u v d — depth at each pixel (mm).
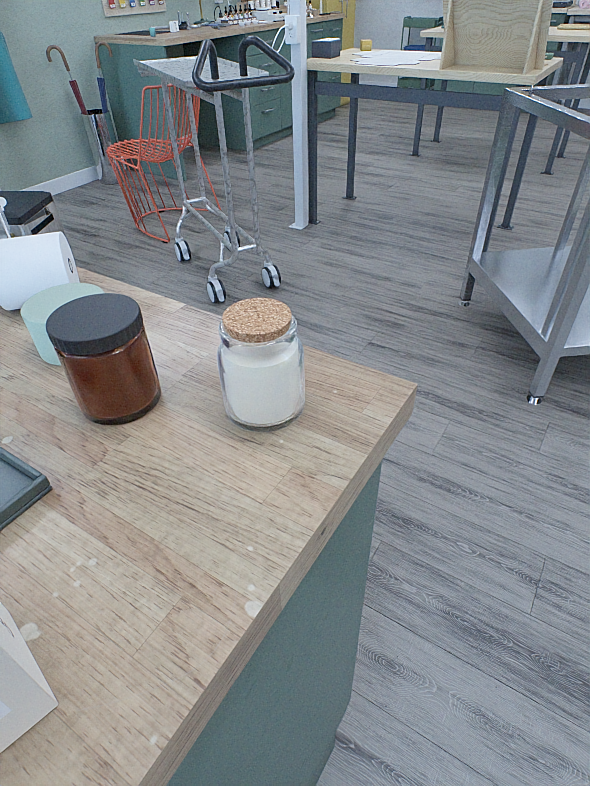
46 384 473
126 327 381
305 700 593
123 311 398
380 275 2572
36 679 247
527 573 1294
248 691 387
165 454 400
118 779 239
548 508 1448
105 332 375
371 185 3646
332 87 2590
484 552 1344
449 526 1409
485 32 2161
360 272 2602
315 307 2342
